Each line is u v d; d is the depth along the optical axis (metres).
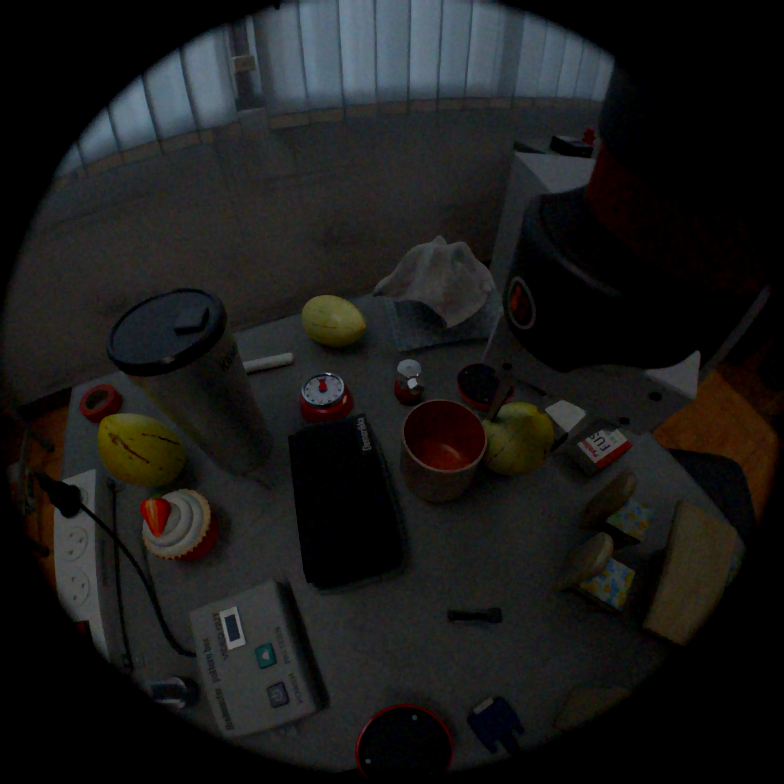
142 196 0.991
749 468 1.150
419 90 1.060
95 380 0.466
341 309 0.455
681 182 0.082
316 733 0.232
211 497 0.361
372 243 1.500
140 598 0.292
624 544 0.308
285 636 0.255
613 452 0.366
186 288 0.276
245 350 0.502
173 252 1.161
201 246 1.193
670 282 0.108
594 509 0.324
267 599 0.272
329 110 0.994
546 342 0.141
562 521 0.344
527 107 1.234
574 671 0.258
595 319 0.116
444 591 0.305
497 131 1.350
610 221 0.114
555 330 0.133
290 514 0.351
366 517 0.311
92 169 0.805
